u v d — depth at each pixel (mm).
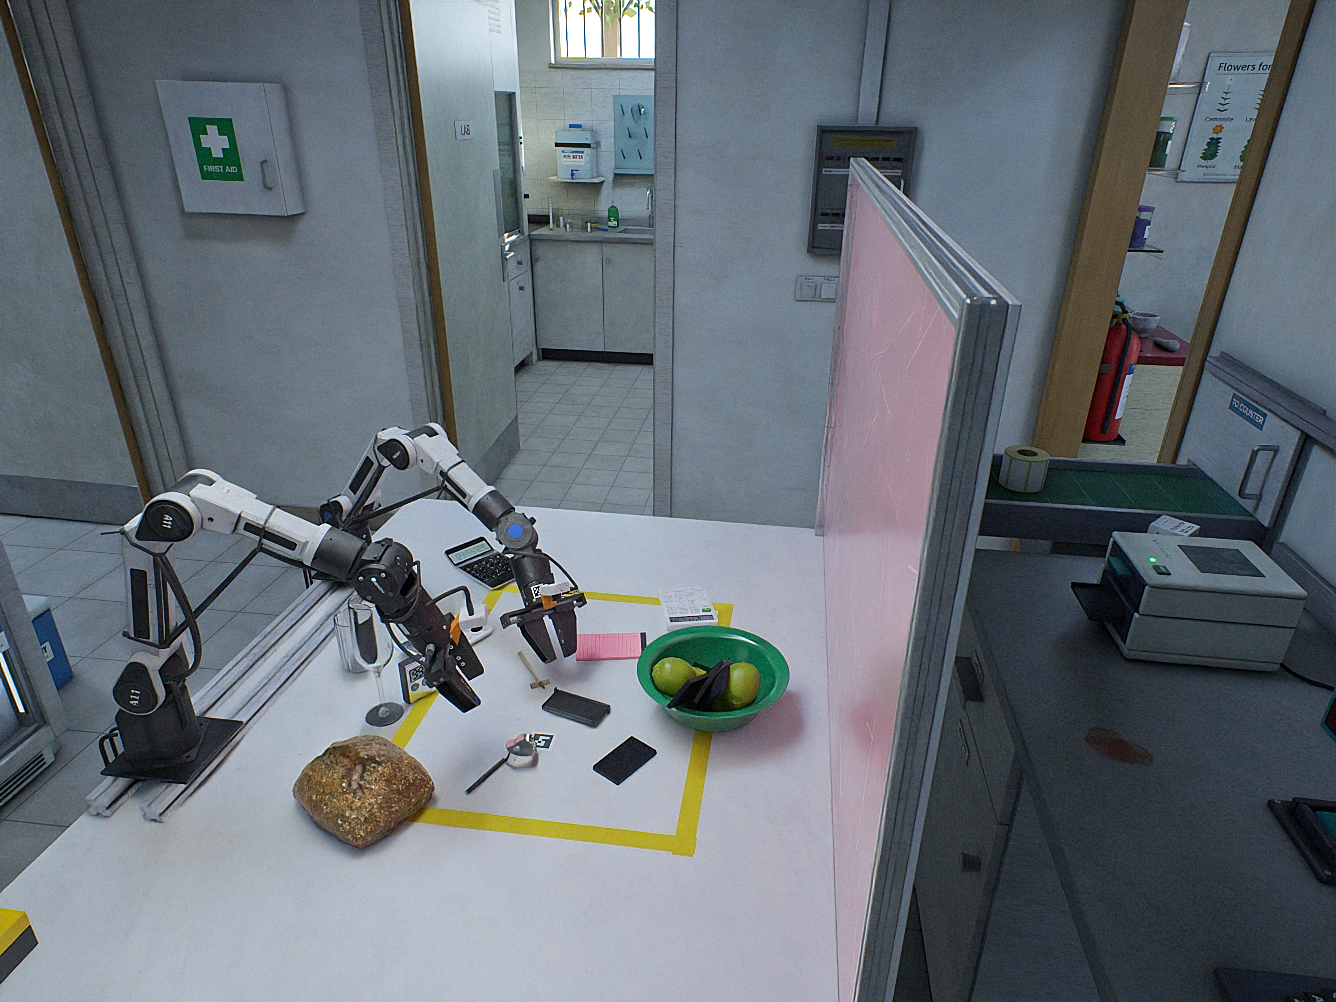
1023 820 1289
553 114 5977
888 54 2677
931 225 686
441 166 3270
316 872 1079
